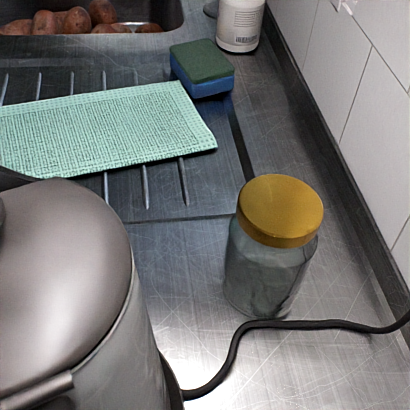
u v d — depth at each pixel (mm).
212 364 417
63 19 981
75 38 761
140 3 1121
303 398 401
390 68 443
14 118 620
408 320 404
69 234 219
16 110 629
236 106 666
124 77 709
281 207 384
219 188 568
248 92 690
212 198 556
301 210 383
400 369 423
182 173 577
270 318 450
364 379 416
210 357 421
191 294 462
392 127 446
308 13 626
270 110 665
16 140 592
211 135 613
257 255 498
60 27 1037
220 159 602
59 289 200
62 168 563
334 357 427
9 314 190
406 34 414
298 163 595
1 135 597
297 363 422
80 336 190
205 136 611
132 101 659
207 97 687
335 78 559
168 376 386
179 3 869
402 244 442
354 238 519
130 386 236
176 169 585
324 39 582
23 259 207
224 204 551
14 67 709
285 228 369
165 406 317
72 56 726
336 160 561
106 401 219
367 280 485
